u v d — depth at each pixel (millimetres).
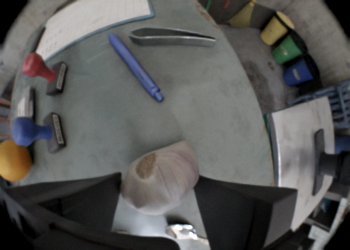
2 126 641
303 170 164
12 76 392
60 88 111
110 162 116
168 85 129
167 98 128
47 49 117
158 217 113
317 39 496
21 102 92
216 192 59
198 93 131
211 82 134
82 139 115
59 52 121
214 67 137
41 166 102
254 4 717
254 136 132
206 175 122
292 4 513
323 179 171
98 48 128
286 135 166
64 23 126
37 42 109
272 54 1098
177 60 134
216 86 134
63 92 118
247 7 739
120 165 116
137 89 126
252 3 672
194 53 137
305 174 164
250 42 1088
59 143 98
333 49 351
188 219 115
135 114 123
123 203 111
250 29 1128
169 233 105
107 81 124
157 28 123
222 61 139
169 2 148
